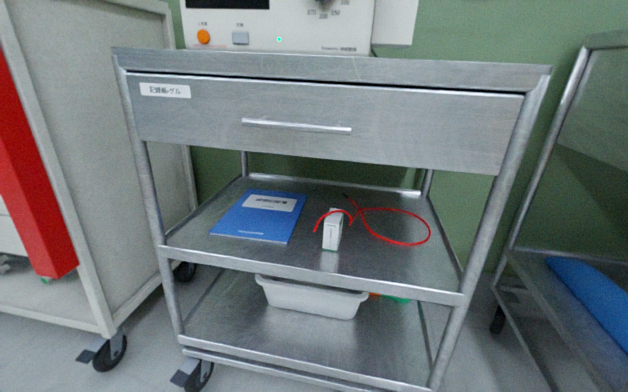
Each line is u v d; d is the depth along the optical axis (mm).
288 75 400
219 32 473
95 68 642
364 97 389
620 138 574
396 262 581
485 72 353
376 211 782
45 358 838
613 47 608
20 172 510
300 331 725
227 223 678
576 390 818
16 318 959
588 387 827
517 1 715
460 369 860
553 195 883
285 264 560
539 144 834
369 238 658
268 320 752
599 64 649
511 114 364
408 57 809
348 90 389
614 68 608
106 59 665
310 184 938
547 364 887
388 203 831
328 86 392
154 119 463
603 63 638
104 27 651
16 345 871
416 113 385
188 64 420
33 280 889
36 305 802
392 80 377
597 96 644
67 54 580
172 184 954
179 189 994
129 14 712
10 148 492
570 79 712
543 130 818
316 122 415
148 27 776
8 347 864
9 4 480
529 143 838
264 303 804
